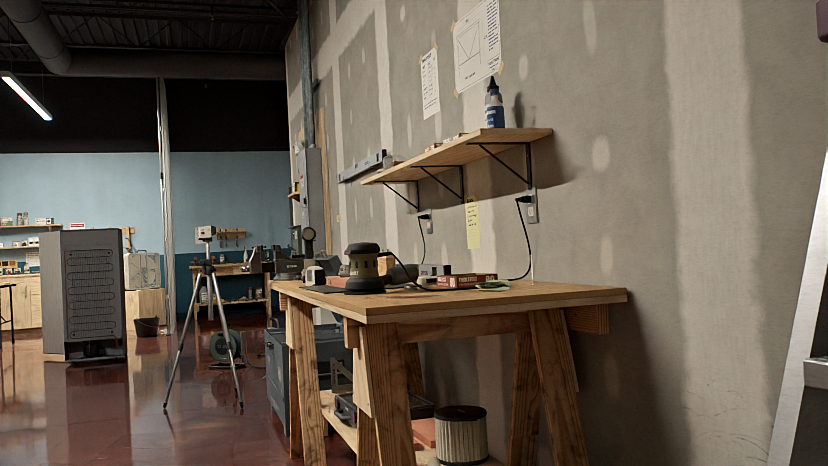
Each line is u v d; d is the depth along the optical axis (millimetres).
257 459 3424
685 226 1559
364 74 4217
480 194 2635
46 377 6293
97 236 7089
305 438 2989
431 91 3099
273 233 12131
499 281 1939
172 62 8624
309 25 5909
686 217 1555
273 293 12094
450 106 2889
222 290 11845
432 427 2549
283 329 4640
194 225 11749
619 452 1842
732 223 1425
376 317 1564
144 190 11537
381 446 1738
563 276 2076
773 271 1331
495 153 2492
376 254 2025
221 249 11864
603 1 1821
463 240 2818
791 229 1288
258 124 12123
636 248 1733
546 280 2176
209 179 11848
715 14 1446
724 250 1450
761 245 1356
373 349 1806
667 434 1652
